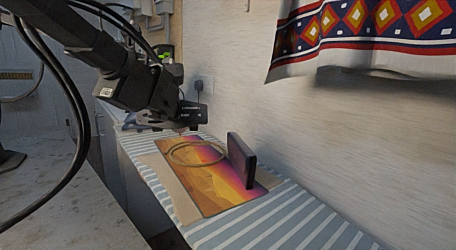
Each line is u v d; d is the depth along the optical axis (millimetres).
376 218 486
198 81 983
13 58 2226
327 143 556
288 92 631
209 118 1010
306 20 408
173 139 796
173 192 478
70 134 2771
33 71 2362
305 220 421
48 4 154
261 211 438
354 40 315
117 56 214
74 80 2640
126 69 228
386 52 316
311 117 583
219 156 680
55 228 373
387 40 311
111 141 1179
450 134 368
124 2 1439
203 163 624
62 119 2668
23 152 641
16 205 420
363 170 494
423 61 274
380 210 477
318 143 577
